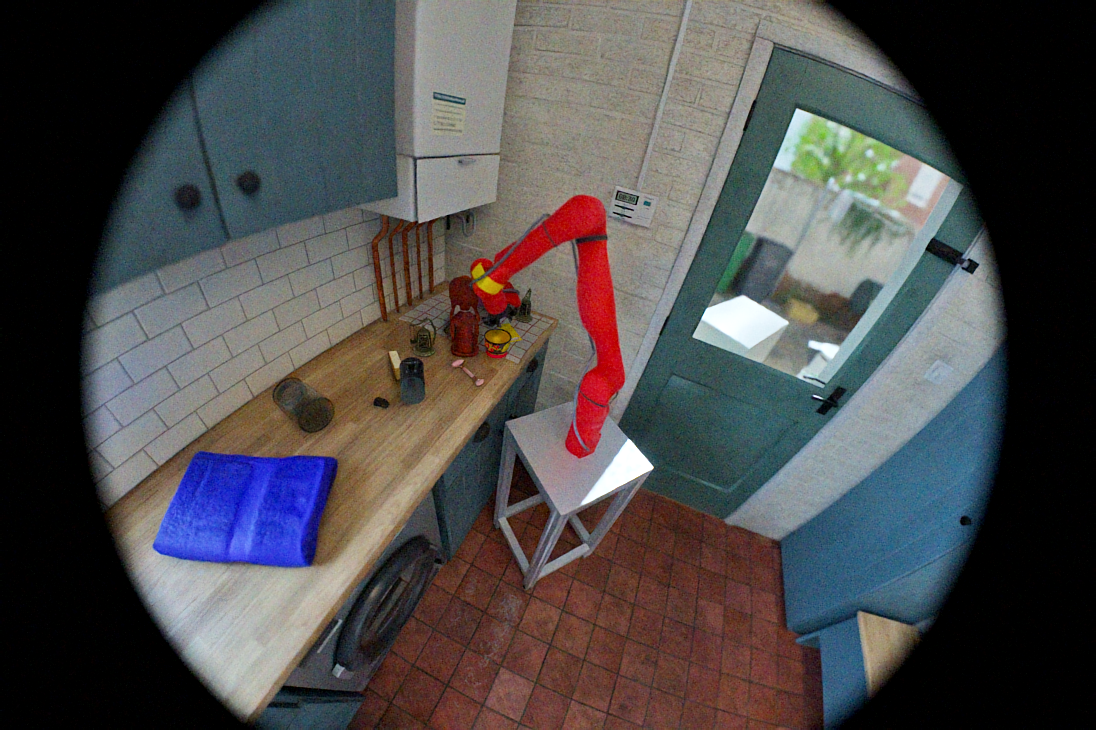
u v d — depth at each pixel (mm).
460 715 964
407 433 858
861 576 1034
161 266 339
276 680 403
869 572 1006
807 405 1217
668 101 866
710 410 1423
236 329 728
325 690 717
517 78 974
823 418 1215
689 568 1542
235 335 731
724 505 1713
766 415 1327
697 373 1345
